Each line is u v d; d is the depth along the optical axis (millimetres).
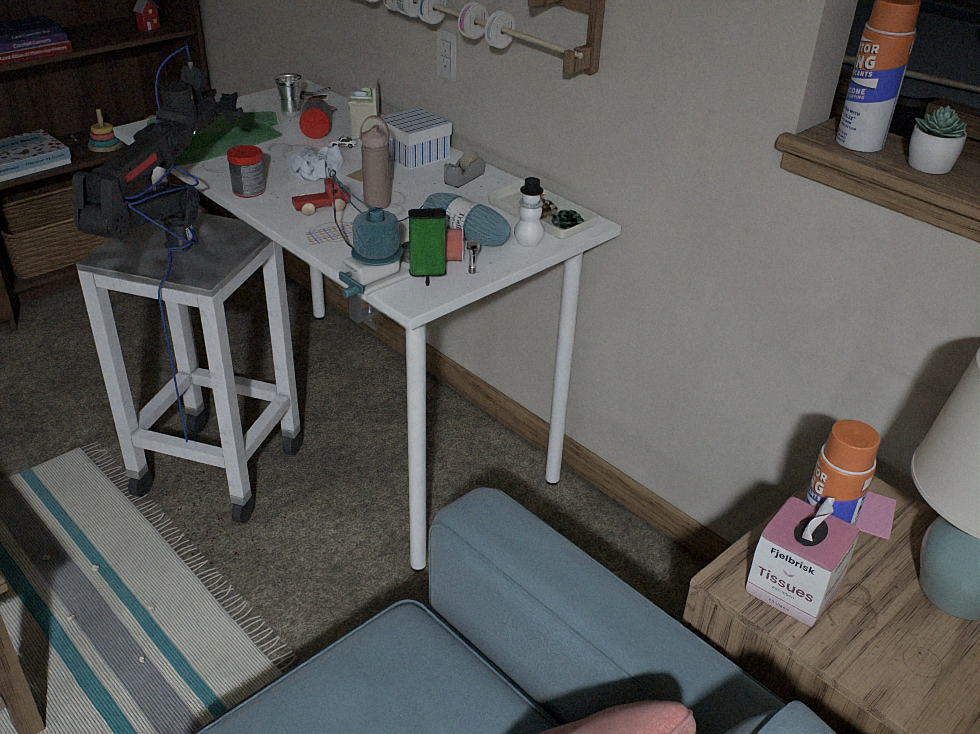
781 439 2034
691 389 2171
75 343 3001
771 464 2081
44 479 2487
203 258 2101
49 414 2712
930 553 1454
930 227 1620
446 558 1591
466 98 2356
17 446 2596
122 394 2260
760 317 1953
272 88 3005
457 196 2023
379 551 2330
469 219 1977
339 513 2431
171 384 2499
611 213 2146
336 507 2449
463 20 2102
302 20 2744
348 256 1959
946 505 1330
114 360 2204
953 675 1386
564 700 1476
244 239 2178
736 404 2089
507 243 2029
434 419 2755
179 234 2101
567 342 2277
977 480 1286
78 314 3136
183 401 2782
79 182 1820
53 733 1897
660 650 1379
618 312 2250
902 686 1368
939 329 1678
